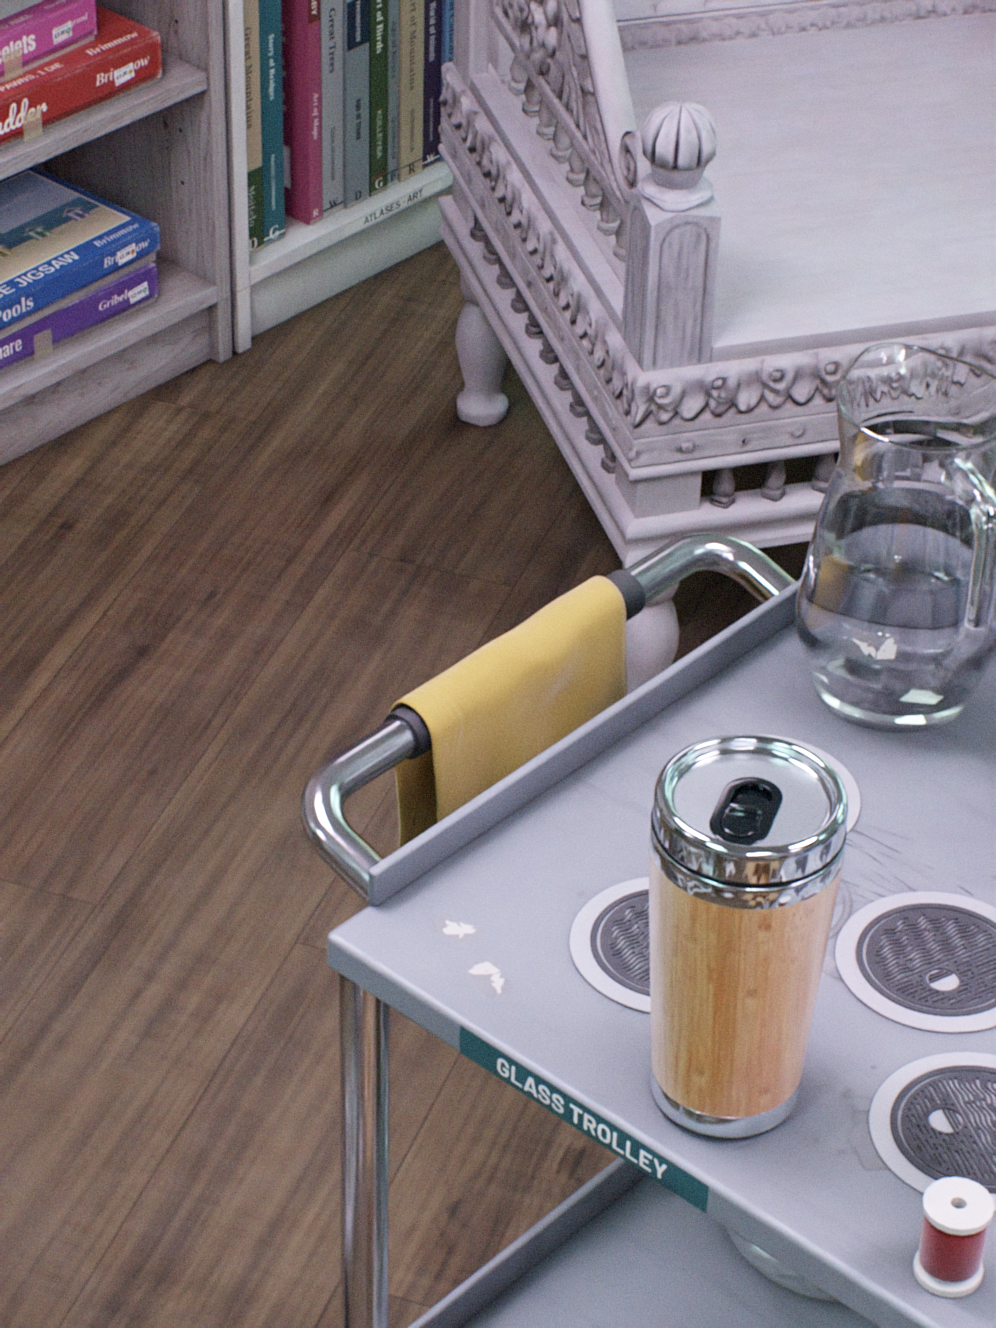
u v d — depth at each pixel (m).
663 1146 1.428
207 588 3.242
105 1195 2.566
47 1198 2.561
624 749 1.658
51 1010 2.737
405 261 3.787
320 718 3.074
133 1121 2.633
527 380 3.160
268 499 3.374
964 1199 1.348
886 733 1.674
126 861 2.897
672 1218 1.882
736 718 1.681
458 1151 2.614
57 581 3.245
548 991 1.508
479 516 3.358
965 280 2.919
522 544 3.319
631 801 1.624
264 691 3.106
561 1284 1.838
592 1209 1.874
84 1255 2.513
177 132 3.460
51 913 2.838
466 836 1.588
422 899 1.559
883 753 1.660
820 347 2.847
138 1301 2.477
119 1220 2.544
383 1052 1.576
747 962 1.357
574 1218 1.861
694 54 3.279
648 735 1.668
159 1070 2.682
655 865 1.360
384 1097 1.595
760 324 2.847
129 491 3.380
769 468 2.921
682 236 2.736
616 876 1.576
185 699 3.093
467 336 3.433
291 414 3.510
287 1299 2.482
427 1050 2.709
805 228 2.990
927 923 1.550
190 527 3.329
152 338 3.510
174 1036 2.715
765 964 1.359
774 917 1.341
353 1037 1.565
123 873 2.884
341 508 3.364
